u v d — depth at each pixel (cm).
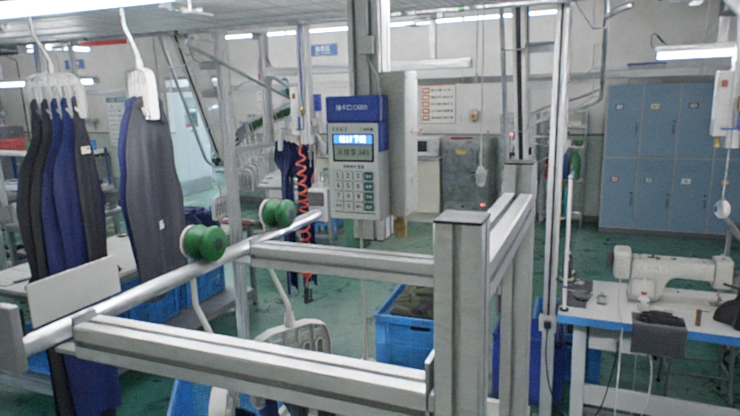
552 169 276.7
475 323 45.0
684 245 626.0
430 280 85.0
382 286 521.8
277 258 96.7
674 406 259.9
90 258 208.6
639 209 666.7
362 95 93.4
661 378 347.3
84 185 203.8
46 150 198.4
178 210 196.1
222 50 336.8
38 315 61.4
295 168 384.0
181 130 1003.8
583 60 697.3
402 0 187.0
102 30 249.2
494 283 50.3
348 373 52.1
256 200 935.7
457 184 733.9
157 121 183.8
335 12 210.5
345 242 677.7
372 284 527.9
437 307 46.0
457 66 273.9
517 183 77.9
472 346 45.5
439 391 47.6
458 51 754.6
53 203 199.8
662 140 642.1
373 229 103.9
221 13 205.5
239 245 100.8
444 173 737.7
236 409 103.4
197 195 1026.7
